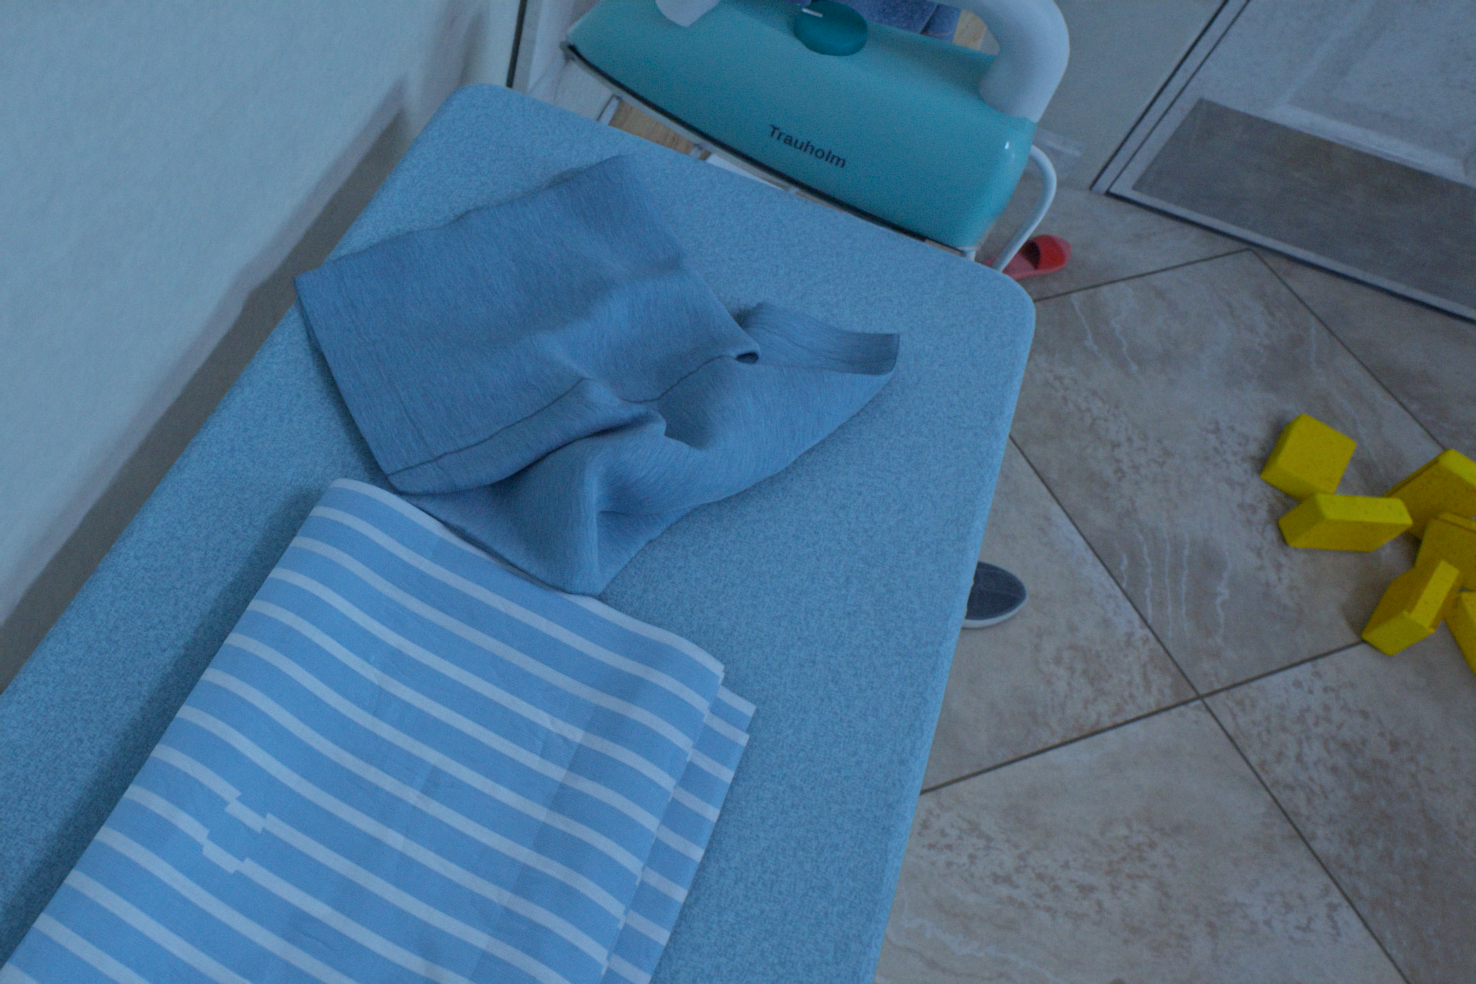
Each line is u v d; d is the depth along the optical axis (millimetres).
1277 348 1821
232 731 467
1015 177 650
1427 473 1583
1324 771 1437
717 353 583
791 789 492
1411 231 1807
